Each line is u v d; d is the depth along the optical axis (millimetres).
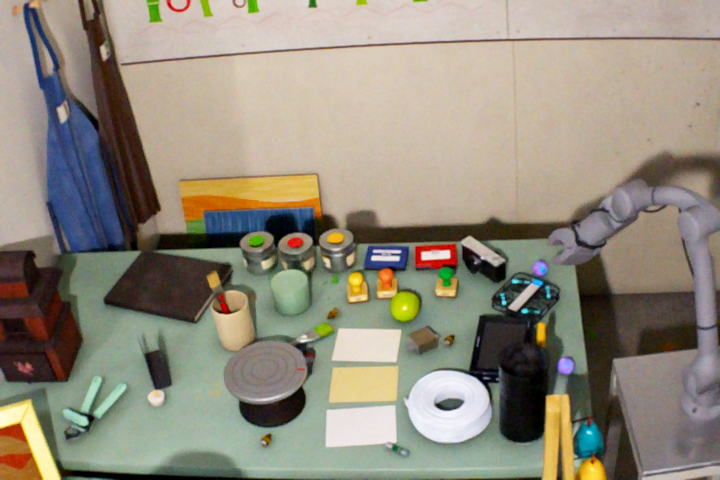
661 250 3424
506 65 3024
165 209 3504
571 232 2185
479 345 2156
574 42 2948
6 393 2224
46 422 2137
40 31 2450
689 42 2898
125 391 2197
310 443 2023
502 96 3097
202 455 2022
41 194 2576
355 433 2030
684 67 2956
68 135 2612
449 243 2507
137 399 2173
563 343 2175
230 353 2266
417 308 2265
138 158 3143
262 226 3415
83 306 2459
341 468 1960
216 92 3178
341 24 2978
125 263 2586
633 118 3097
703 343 1916
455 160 3268
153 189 3451
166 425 2101
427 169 3301
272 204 3399
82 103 2863
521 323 2197
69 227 2676
